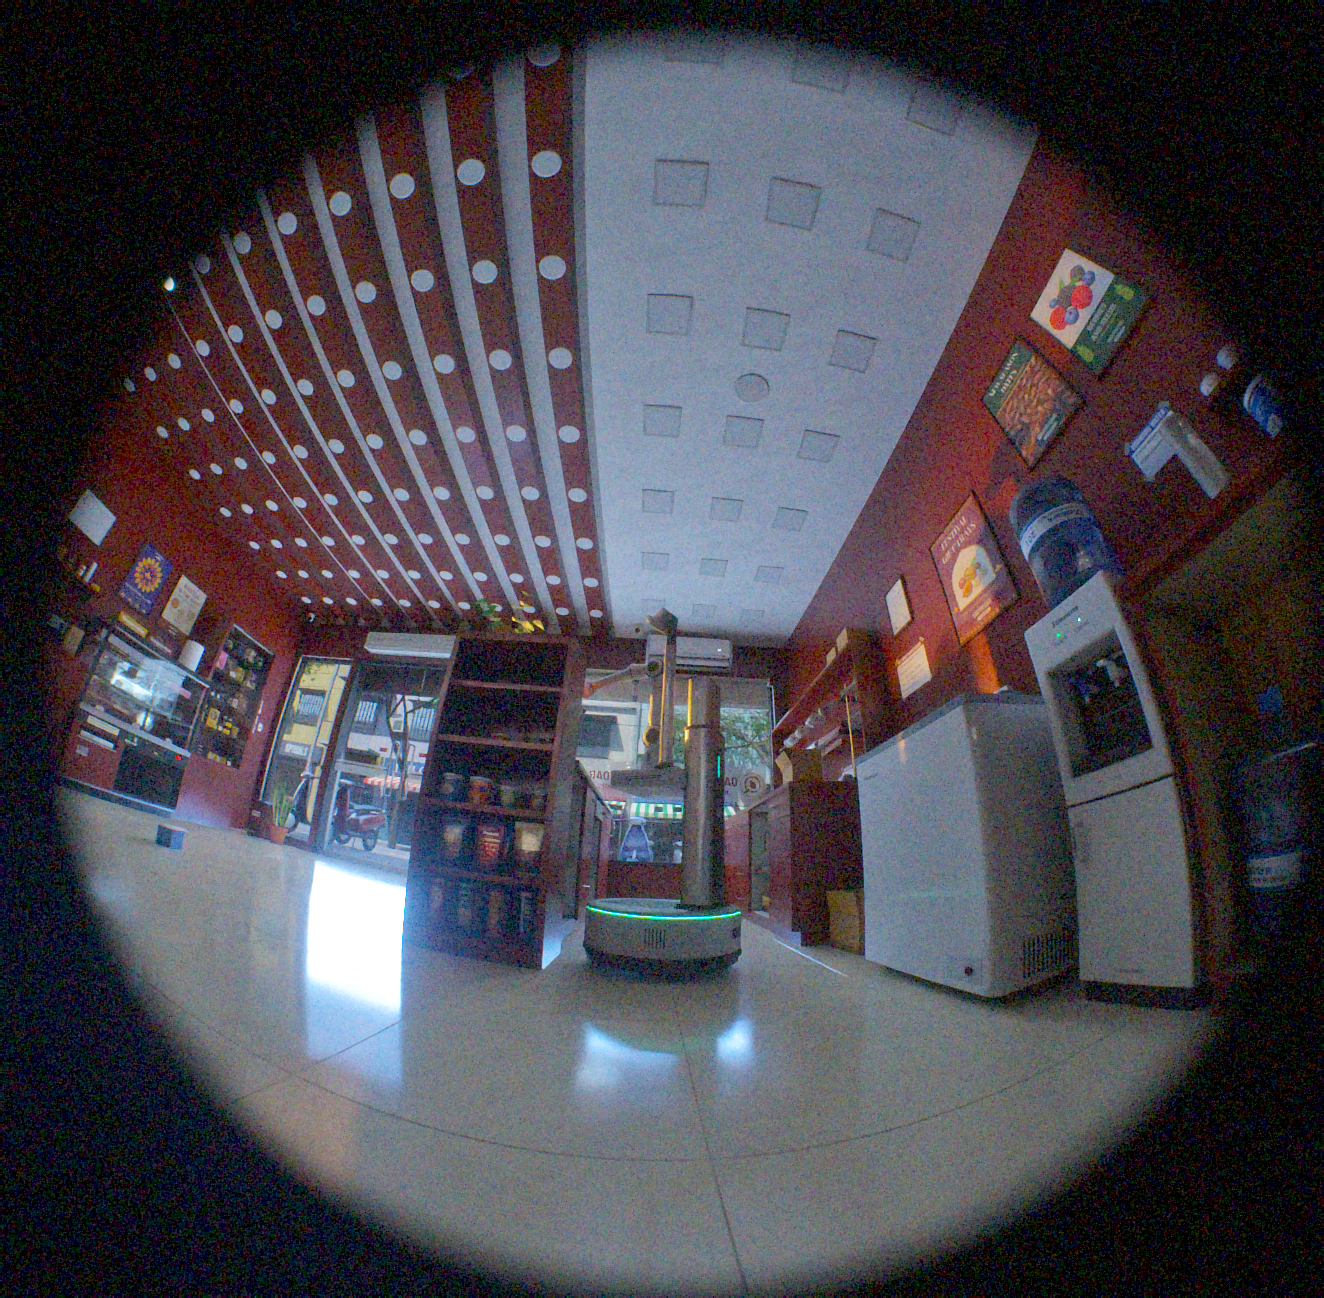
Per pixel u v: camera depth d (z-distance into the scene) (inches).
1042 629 36.74
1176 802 19.53
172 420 64.17
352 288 52.42
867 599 112.78
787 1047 28.29
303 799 202.37
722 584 152.89
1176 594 22.34
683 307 67.51
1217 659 23.48
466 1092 17.05
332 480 102.33
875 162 37.11
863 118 30.16
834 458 100.77
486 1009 32.23
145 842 40.21
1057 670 35.48
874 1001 37.69
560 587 155.85
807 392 84.25
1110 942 22.09
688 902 59.07
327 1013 20.85
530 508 119.25
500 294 62.02
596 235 53.27
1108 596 27.99
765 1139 15.17
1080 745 32.82
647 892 145.30
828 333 70.50
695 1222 8.76
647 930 52.36
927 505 82.70
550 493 120.94
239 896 40.42
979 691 66.13
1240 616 20.96
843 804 87.07
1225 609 22.50
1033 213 32.99
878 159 36.48
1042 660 36.66
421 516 118.89
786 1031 32.01
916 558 88.05
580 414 91.28
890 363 74.56
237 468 90.93
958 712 41.84
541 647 74.08
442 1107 14.68
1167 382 24.51
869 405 85.26
